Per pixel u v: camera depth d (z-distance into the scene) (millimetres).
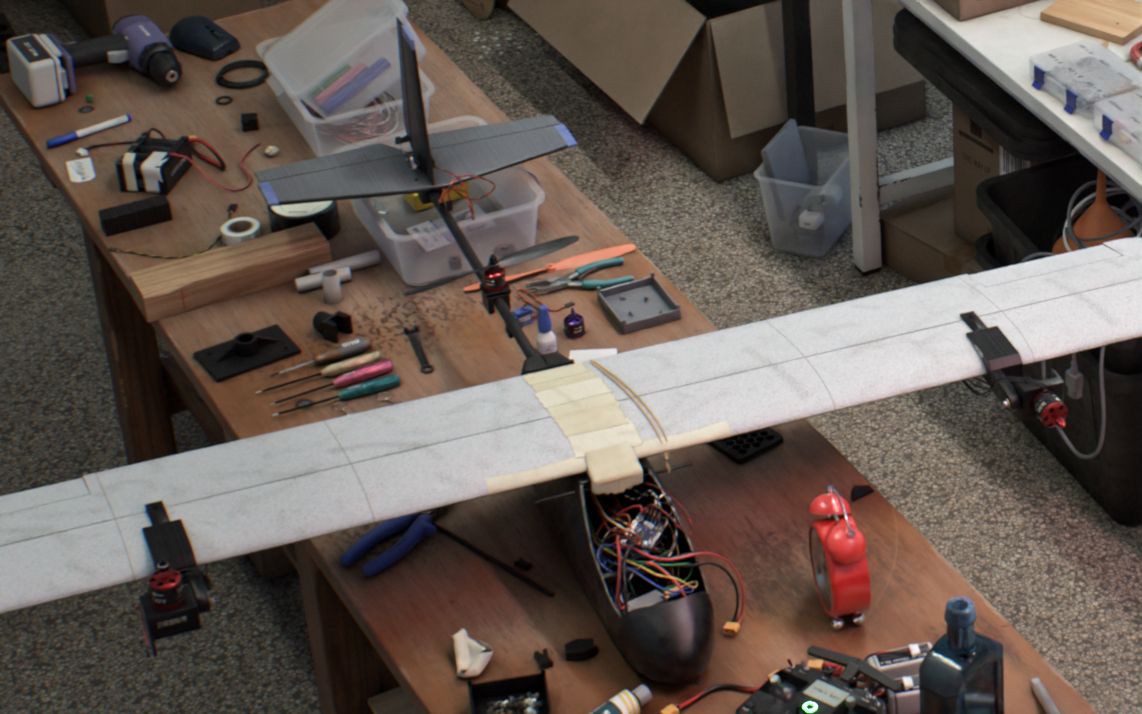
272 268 4169
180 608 3259
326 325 4050
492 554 3647
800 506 3727
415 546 3662
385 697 4146
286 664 4592
